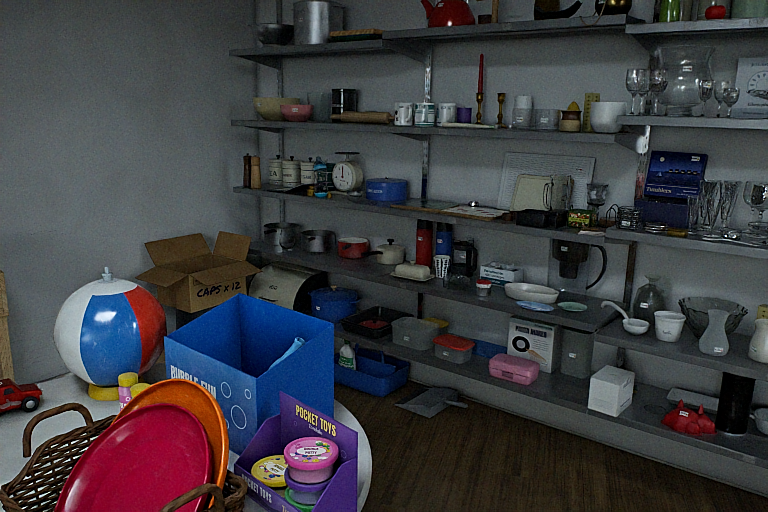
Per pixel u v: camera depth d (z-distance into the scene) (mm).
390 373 3169
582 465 2530
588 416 2729
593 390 2298
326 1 2936
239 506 826
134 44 3032
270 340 1356
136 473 914
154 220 3270
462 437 2735
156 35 3114
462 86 2836
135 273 3231
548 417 2851
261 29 3153
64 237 2912
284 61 3492
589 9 2437
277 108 3237
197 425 907
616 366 2599
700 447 2106
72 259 2958
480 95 2644
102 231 3054
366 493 1077
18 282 2780
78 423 1270
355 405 3014
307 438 1011
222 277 3058
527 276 2797
